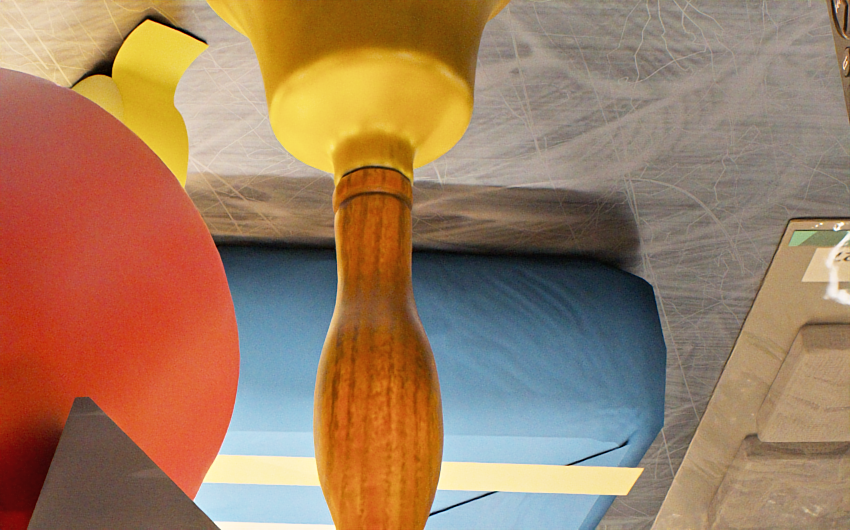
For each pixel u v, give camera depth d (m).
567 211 0.496
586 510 0.541
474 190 0.489
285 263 0.506
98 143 0.230
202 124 0.465
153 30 0.428
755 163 0.470
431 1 0.361
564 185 0.484
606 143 0.465
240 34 0.430
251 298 0.500
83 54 0.439
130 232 0.220
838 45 0.348
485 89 0.446
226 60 0.440
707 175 0.477
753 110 0.449
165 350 0.218
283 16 0.370
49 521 0.148
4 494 0.176
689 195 0.486
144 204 0.228
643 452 0.520
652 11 0.415
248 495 0.539
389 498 0.329
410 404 0.334
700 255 0.514
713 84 0.440
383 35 0.356
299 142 0.378
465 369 0.493
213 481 0.526
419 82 0.359
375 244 0.354
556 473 0.514
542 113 0.455
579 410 0.493
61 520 0.148
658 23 0.419
